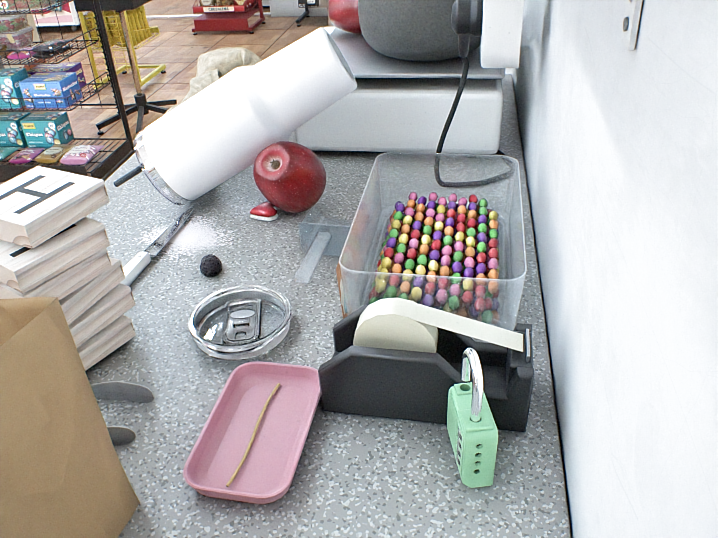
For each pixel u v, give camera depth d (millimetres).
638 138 294
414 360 442
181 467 450
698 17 220
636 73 302
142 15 3926
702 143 213
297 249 684
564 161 514
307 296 613
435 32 780
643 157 285
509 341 450
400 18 779
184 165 713
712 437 192
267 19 5398
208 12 4954
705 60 212
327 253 671
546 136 636
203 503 424
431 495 421
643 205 282
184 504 424
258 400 498
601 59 384
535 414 476
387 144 848
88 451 370
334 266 653
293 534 402
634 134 302
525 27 928
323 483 434
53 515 350
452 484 428
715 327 195
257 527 407
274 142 718
